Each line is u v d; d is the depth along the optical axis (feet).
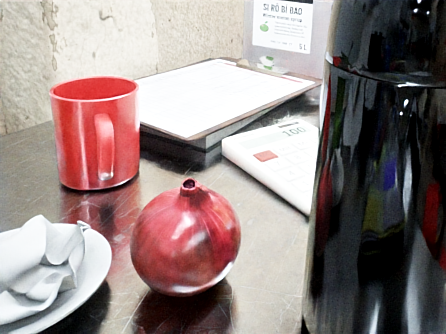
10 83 2.293
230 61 2.882
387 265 0.865
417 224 0.836
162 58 3.258
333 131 0.886
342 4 0.845
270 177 1.609
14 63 2.243
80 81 1.671
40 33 2.107
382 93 0.795
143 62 2.568
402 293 0.873
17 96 2.291
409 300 0.876
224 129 1.977
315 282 0.990
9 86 2.302
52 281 1.099
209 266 1.068
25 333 0.978
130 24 2.442
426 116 0.783
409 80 0.773
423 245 0.847
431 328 0.895
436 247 0.851
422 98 0.776
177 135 1.812
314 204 0.984
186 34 3.429
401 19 0.760
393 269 0.864
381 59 0.784
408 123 0.791
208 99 2.206
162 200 1.132
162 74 2.542
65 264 1.153
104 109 1.491
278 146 1.803
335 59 0.864
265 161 1.699
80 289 1.110
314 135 1.938
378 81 0.794
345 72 0.840
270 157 1.716
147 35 2.557
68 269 1.147
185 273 1.048
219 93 2.295
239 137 1.865
